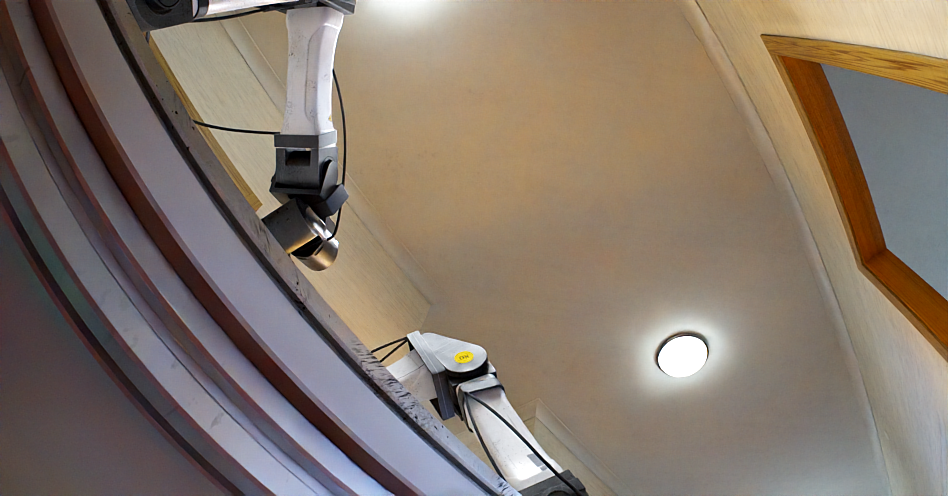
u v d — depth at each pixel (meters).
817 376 2.792
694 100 2.146
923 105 2.105
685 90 2.129
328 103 0.576
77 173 0.099
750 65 1.782
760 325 2.624
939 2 0.557
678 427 2.936
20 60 0.083
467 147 2.241
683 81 2.113
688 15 1.988
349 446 0.153
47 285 0.090
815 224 2.174
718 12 1.740
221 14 1.915
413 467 0.168
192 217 0.131
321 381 0.152
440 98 2.151
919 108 2.112
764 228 2.390
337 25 0.553
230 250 0.142
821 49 1.075
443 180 2.304
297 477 0.130
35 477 0.227
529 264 2.474
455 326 2.629
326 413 0.147
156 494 0.188
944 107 2.101
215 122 1.642
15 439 0.203
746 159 2.250
